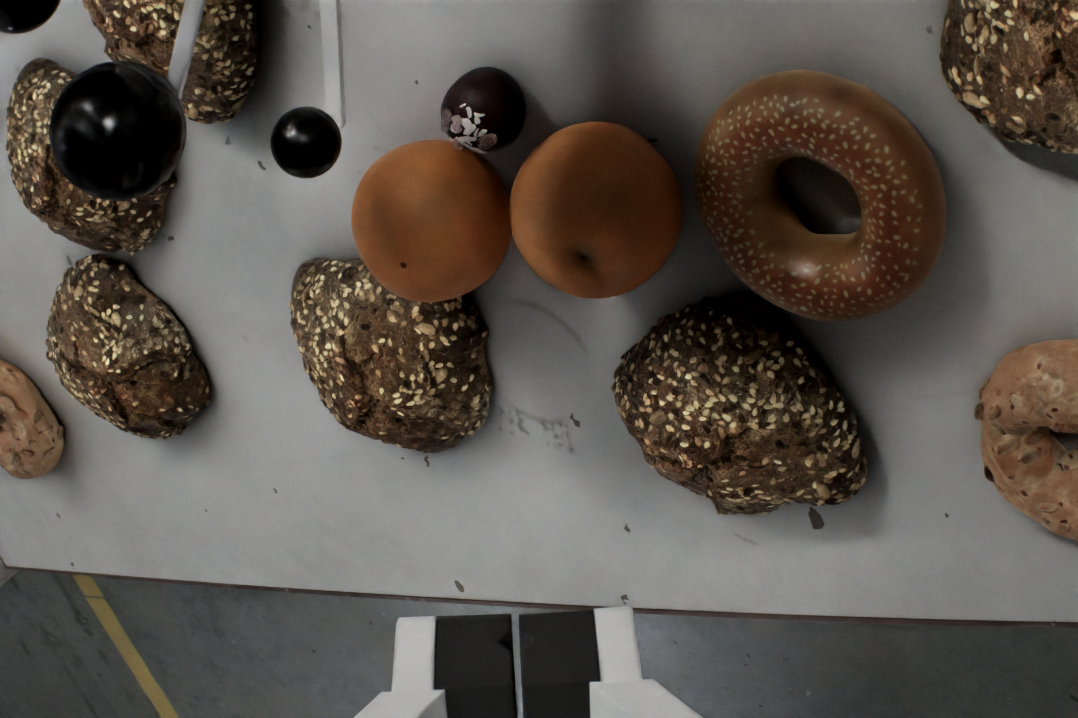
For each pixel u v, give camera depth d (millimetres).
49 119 792
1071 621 671
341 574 943
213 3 688
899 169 557
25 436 998
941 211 567
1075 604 664
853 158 560
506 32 652
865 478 677
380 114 715
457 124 645
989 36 509
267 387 876
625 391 693
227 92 728
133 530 1047
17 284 955
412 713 179
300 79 729
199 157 797
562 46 642
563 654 189
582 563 820
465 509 845
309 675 2574
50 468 1033
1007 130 534
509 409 782
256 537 969
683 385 661
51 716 3279
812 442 656
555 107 661
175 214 833
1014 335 606
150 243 849
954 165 578
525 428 784
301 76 727
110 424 987
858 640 1862
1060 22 477
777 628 1923
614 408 744
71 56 806
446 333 742
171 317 878
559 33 639
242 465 932
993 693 1795
